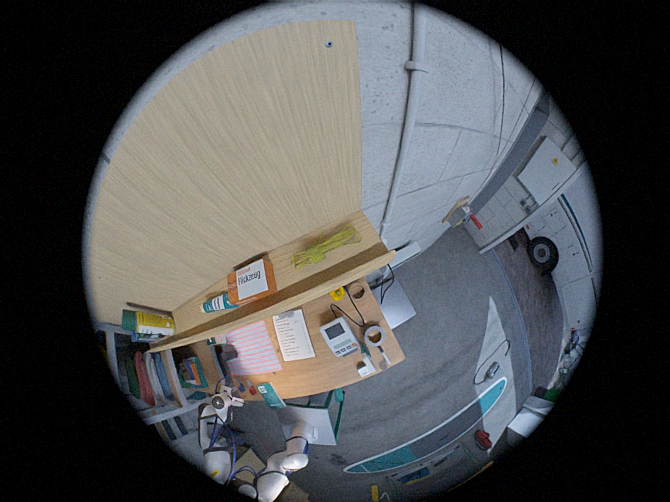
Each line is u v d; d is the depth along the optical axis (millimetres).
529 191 520
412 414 887
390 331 691
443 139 203
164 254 119
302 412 517
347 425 919
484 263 1522
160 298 168
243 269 230
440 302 1441
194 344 602
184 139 51
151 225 76
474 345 1121
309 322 752
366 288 754
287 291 243
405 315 1381
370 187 275
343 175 199
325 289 217
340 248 265
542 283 1041
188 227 126
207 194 115
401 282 1601
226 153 94
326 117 111
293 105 86
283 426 450
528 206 609
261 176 141
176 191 82
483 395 693
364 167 222
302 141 127
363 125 149
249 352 684
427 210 519
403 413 919
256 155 116
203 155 78
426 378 1092
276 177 153
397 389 1094
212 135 69
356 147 161
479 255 1581
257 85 52
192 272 193
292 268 259
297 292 241
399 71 75
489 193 1049
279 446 669
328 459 576
